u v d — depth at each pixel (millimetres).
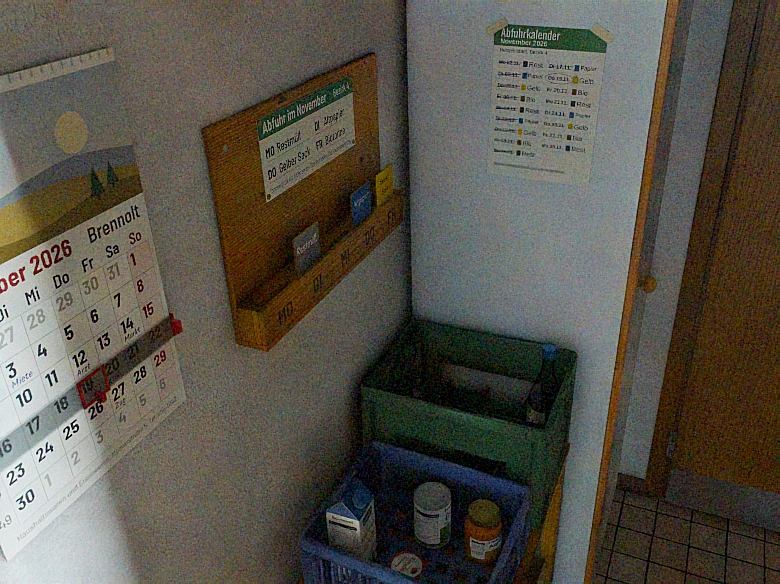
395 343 1657
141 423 924
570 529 1877
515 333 1669
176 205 922
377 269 1556
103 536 903
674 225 1980
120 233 833
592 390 1655
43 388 769
